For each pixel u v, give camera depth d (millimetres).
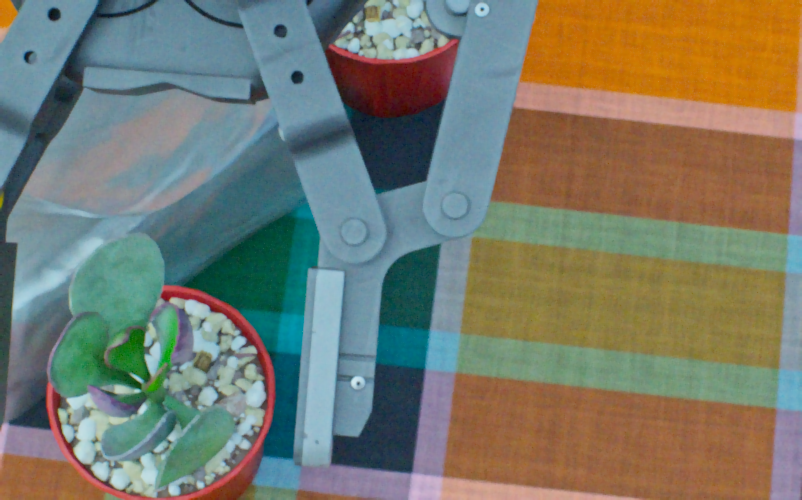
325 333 376
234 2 375
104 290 465
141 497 479
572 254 552
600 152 562
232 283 550
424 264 551
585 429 536
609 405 538
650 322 546
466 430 536
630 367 542
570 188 559
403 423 537
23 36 369
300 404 376
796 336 544
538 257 552
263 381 494
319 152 374
